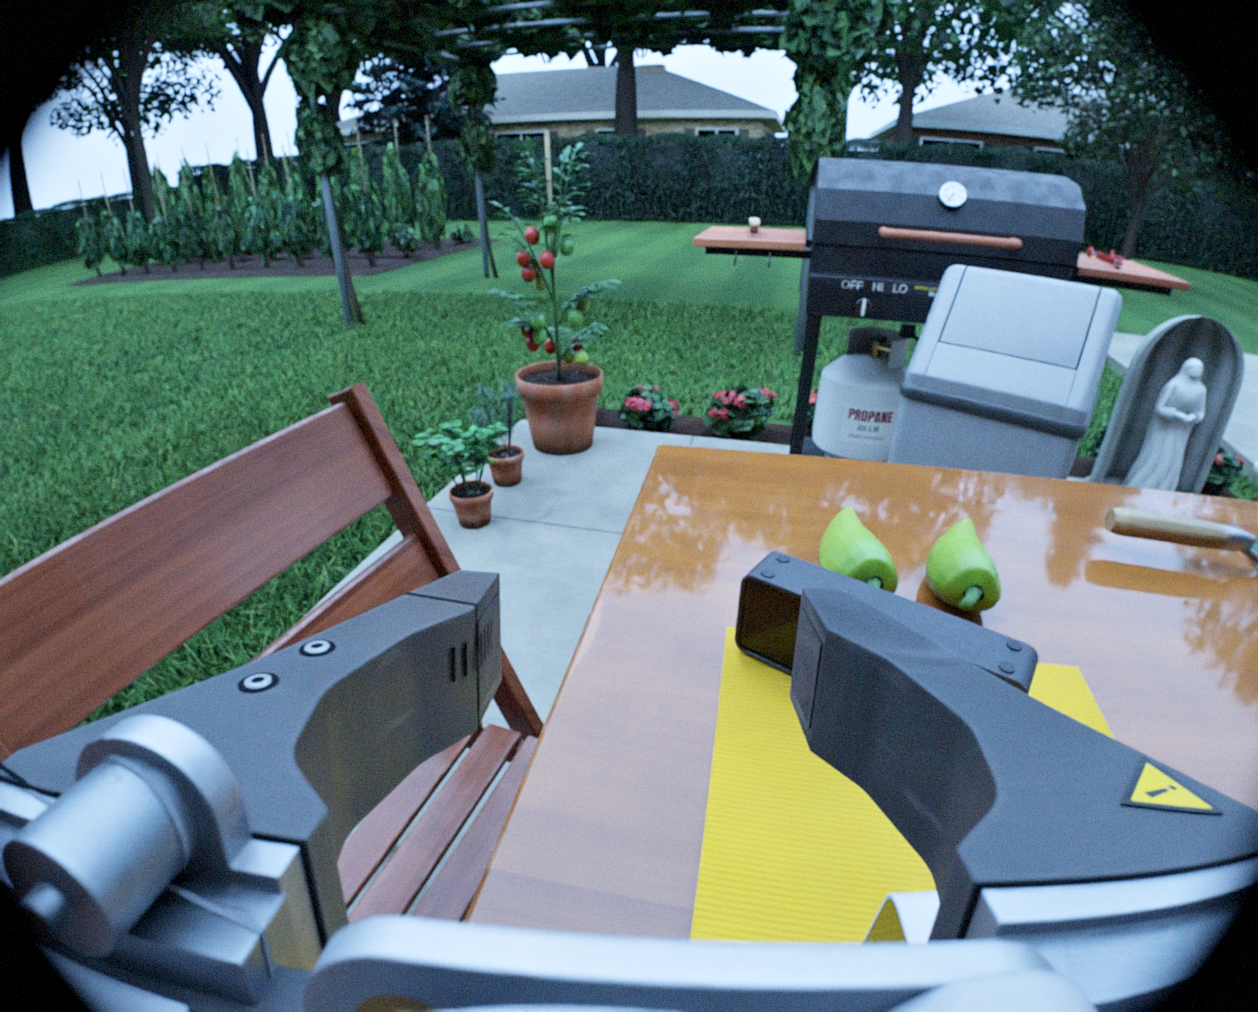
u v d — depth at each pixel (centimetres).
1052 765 7.1
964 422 121.3
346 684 8.8
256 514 50.4
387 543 191.0
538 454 248.6
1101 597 44.9
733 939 24.6
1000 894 5.3
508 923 25.5
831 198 154.1
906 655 10.0
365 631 10.1
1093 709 34.8
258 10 359.6
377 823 61.3
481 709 12.2
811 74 337.3
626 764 32.9
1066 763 7.1
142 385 371.8
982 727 8.0
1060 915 5.0
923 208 149.2
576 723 35.3
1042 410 111.2
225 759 6.7
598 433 267.6
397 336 472.7
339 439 58.9
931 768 8.8
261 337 476.0
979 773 7.5
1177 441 191.3
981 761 7.4
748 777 31.6
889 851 27.8
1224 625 41.5
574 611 162.1
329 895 6.1
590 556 184.6
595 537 193.9
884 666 10.0
